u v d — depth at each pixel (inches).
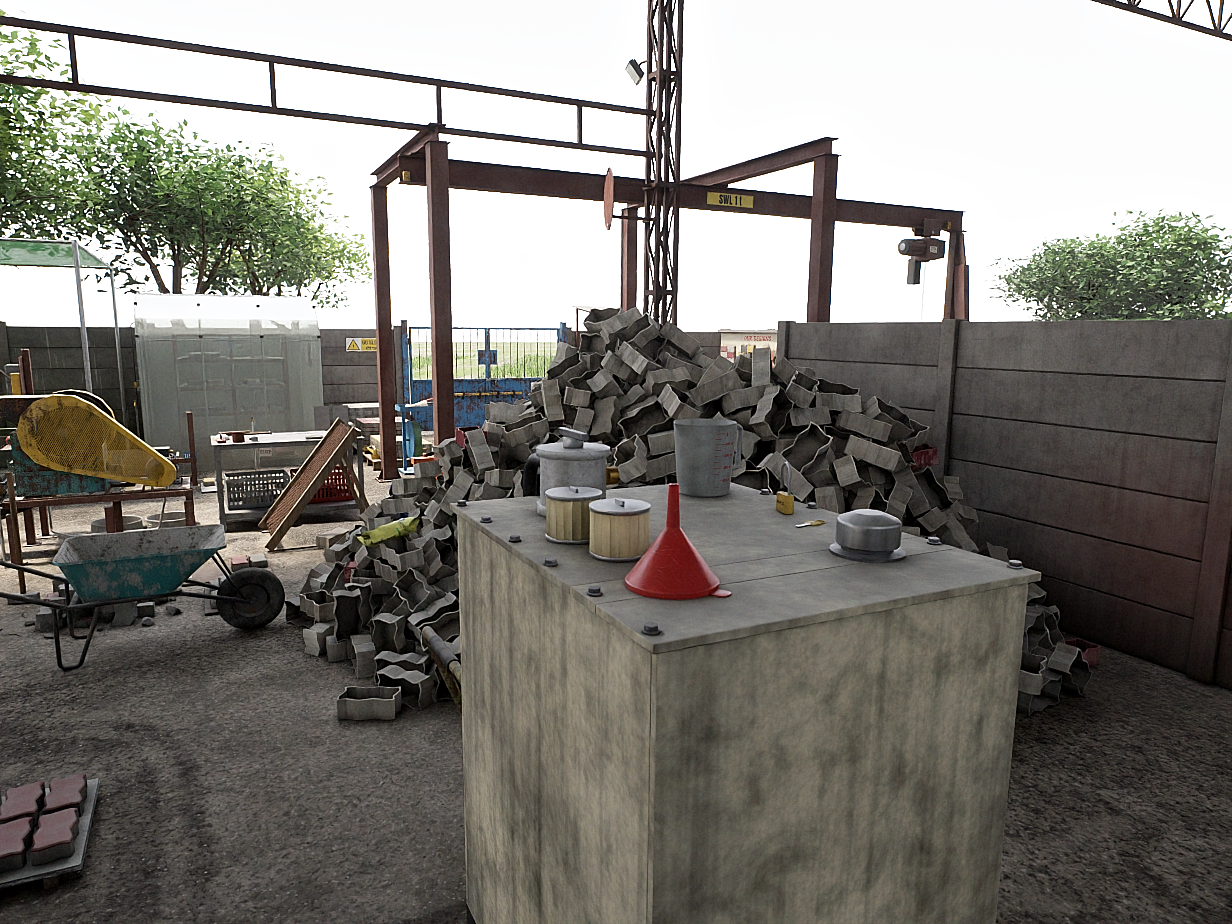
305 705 158.23
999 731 43.26
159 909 102.53
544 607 43.51
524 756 48.12
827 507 164.18
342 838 117.10
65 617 199.21
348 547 230.02
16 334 451.80
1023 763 139.14
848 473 164.45
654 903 34.60
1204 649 170.96
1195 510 172.04
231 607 194.42
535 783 46.71
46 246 335.78
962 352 221.68
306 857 112.83
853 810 39.18
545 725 44.61
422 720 152.58
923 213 416.79
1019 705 157.79
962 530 190.00
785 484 163.82
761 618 35.02
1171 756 141.87
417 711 156.15
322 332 522.56
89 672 172.44
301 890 106.21
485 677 54.12
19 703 158.04
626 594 38.05
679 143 320.26
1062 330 195.70
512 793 50.64
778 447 172.92
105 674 171.52
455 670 77.89
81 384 469.06
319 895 105.30
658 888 34.57
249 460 423.33
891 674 38.91
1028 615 171.58
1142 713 157.89
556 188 328.41
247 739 144.99
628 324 215.98
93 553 189.90
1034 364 202.85
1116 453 186.11
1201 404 169.58
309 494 266.90
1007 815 124.08
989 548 191.28
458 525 57.46
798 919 38.65
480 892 58.90
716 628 33.79
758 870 37.00
